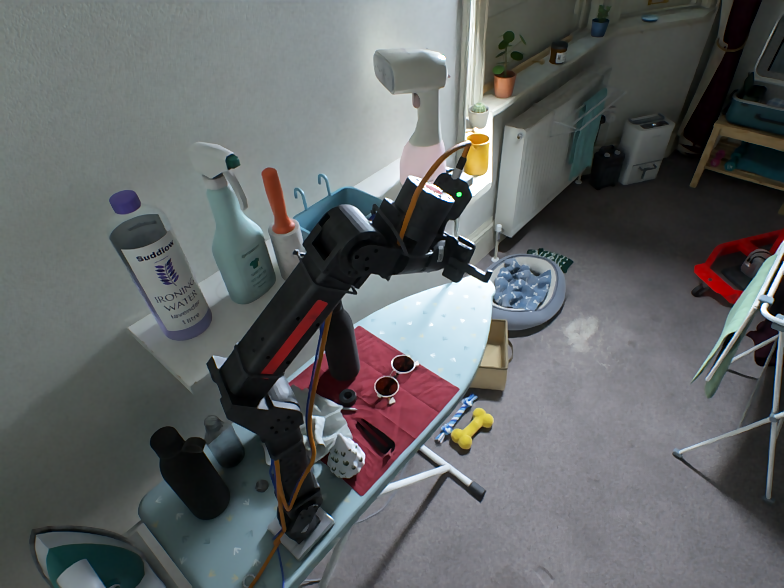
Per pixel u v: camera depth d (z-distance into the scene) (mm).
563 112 2426
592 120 2353
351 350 1075
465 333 1226
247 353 576
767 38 2897
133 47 641
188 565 874
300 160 939
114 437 891
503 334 2261
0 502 777
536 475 1845
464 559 1652
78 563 694
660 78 2984
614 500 1765
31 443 774
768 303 1350
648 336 2290
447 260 661
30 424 759
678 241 2762
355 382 1136
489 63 2037
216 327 801
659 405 2029
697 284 2514
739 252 2671
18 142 592
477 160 1590
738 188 3097
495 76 1999
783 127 2653
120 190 708
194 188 796
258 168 873
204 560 879
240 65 764
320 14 833
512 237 2863
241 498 956
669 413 2001
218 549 891
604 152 3064
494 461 1893
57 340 734
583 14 2533
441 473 1784
